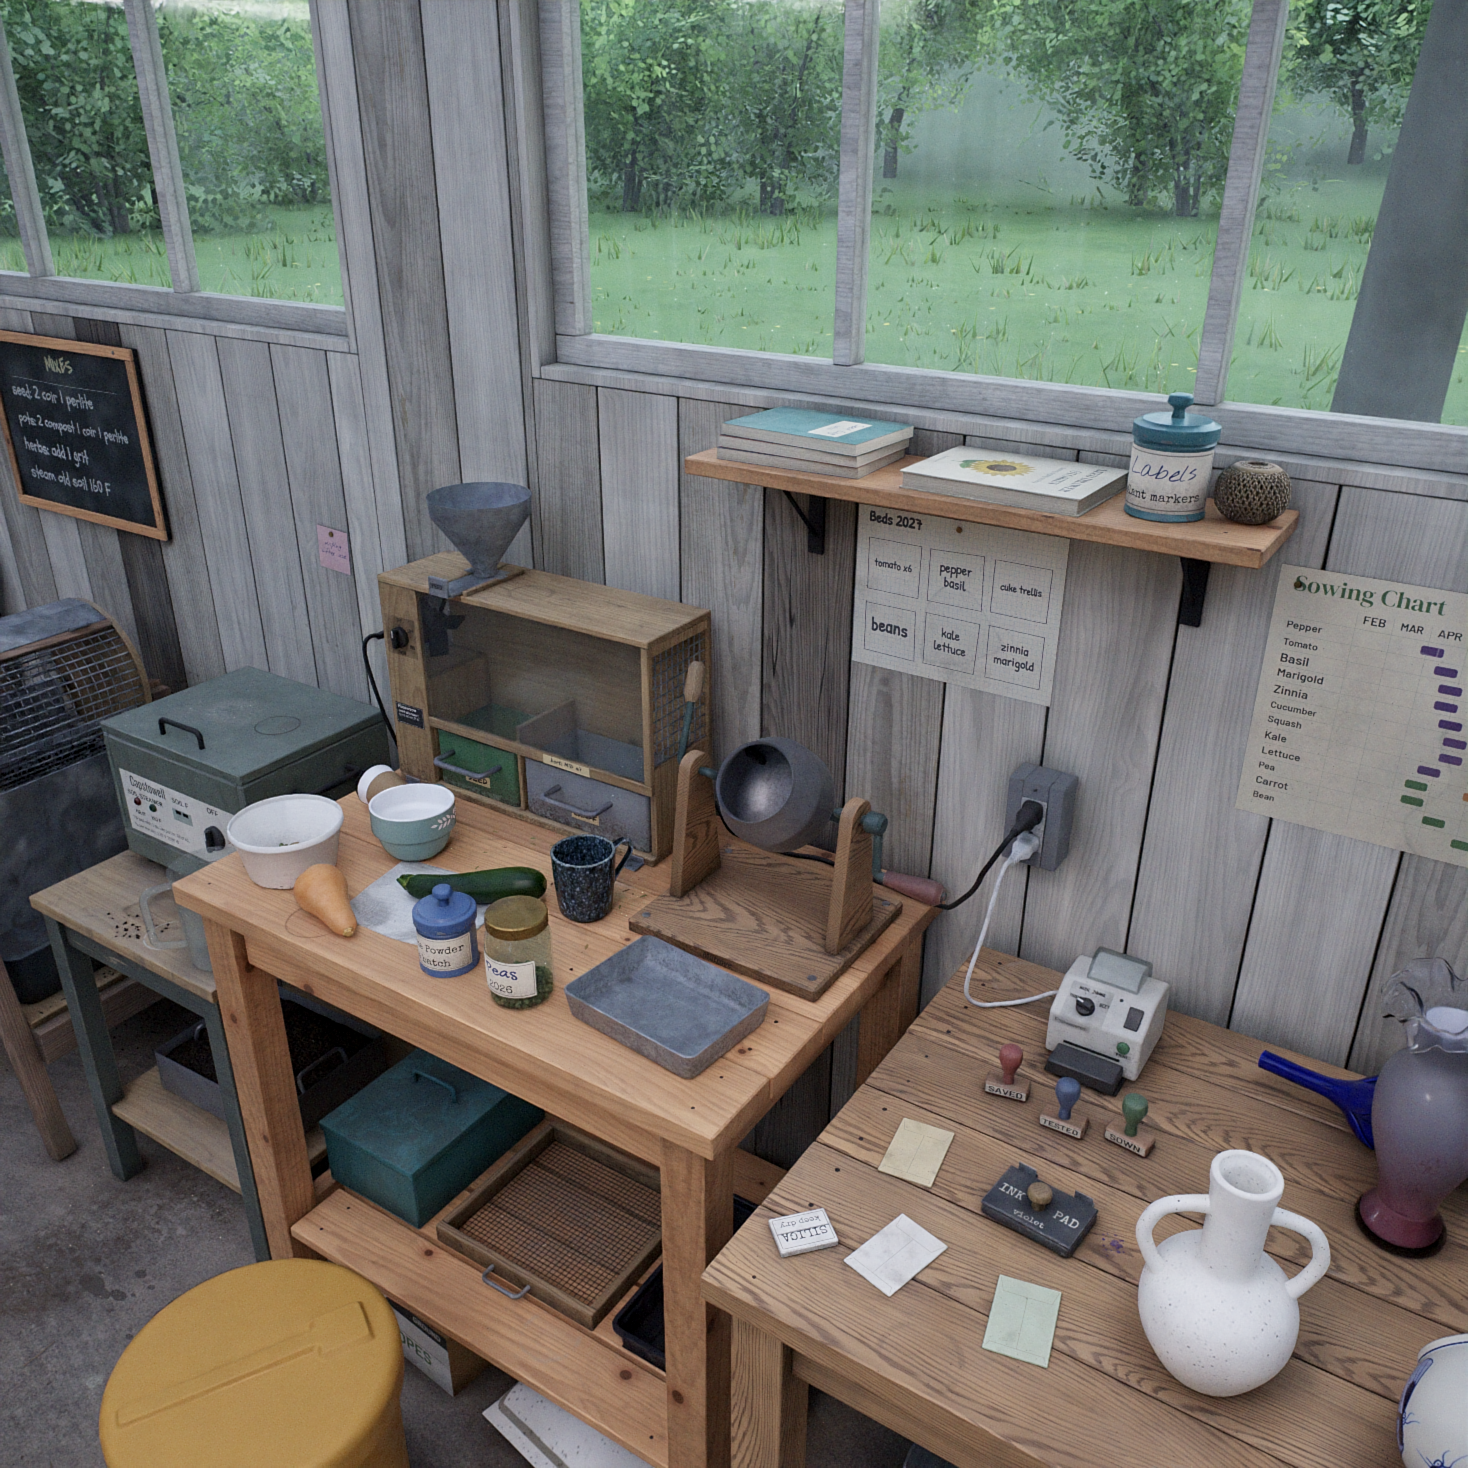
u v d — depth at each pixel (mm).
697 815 1699
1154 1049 1578
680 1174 1421
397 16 1781
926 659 1686
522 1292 1884
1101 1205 1351
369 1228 2019
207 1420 1545
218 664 2596
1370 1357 1186
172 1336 1652
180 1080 2351
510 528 1829
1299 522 1374
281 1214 2011
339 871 1711
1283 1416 1132
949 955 1842
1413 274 3934
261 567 2402
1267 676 1450
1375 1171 1396
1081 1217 1314
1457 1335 1057
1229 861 1556
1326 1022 1562
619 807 1830
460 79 1762
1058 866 1651
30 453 2676
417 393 2020
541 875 1718
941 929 1833
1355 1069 1564
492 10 1694
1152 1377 1167
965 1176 1388
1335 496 1346
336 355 2089
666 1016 1515
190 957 2019
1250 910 1566
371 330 2025
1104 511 1363
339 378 2104
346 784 2179
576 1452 1881
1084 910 1692
